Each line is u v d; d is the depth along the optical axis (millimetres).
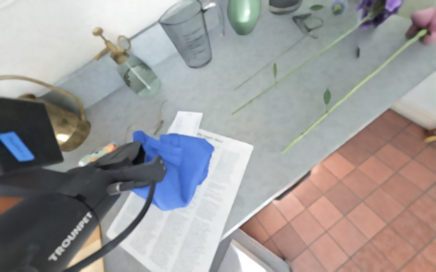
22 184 92
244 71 376
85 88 407
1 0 256
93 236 275
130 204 290
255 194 251
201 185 277
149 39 408
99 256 80
